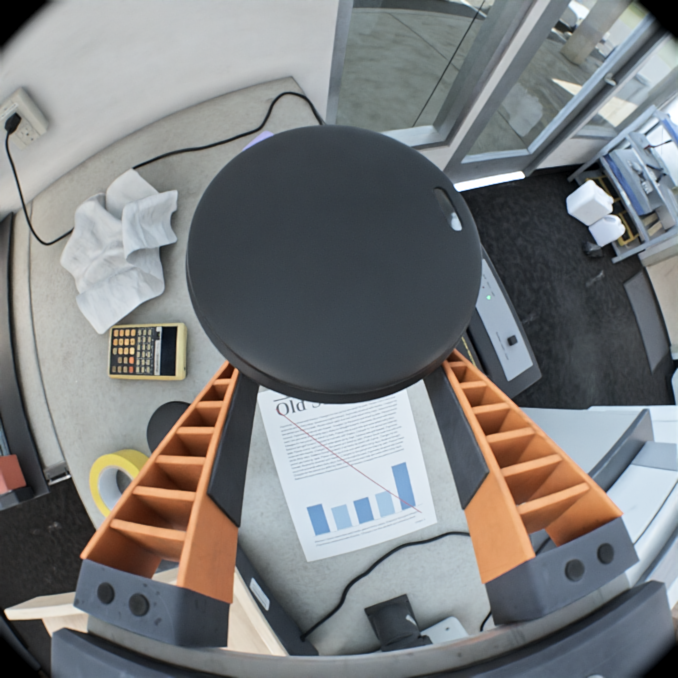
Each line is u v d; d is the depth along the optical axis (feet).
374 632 1.241
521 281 5.067
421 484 1.421
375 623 1.203
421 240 0.256
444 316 0.250
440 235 0.260
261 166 0.250
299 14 1.216
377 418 1.448
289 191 0.248
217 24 1.076
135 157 1.521
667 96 2.494
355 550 1.337
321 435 1.408
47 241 1.368
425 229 0.258
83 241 1.257
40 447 1.186
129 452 1.221
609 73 2.210
